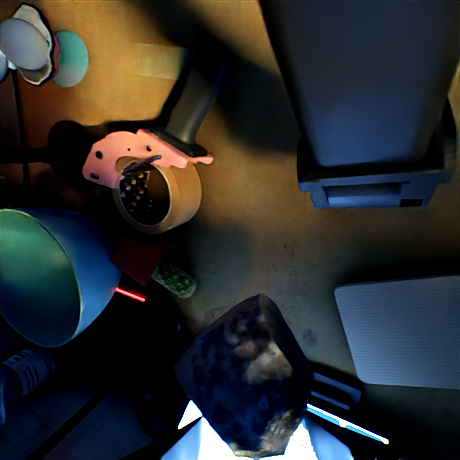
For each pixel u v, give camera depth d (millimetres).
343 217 317
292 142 320
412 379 309
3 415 301
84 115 433
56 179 491
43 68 400
